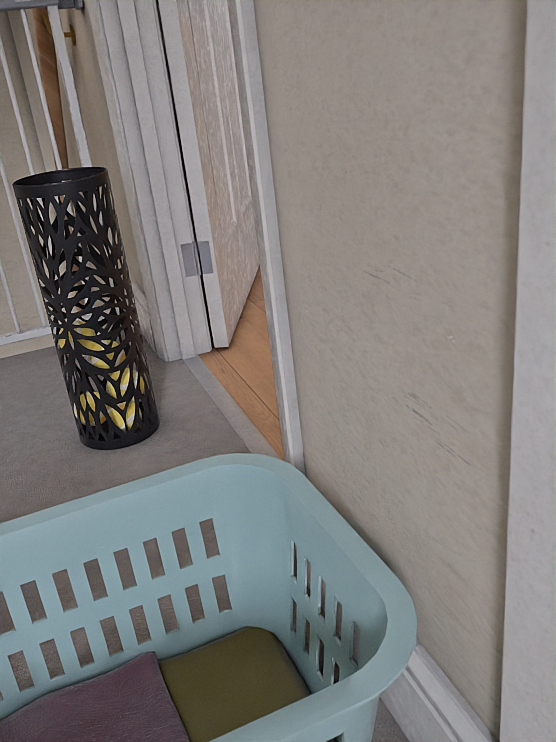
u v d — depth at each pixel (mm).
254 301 1981
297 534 738
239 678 792
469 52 393
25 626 751
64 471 1269
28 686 838
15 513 1166
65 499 1188
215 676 798
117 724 751
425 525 599
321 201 628
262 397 1446
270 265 761
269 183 727
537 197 349
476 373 468
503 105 378
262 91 690
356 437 693
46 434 1404
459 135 420
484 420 473
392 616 562
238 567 828
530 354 386
